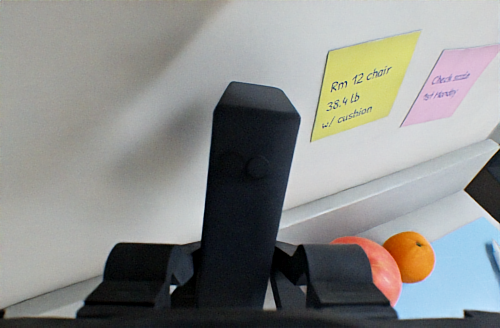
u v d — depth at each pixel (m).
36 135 0.151
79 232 0.213
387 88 0.236
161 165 0.199
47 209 0.187
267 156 0.103
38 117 0.145
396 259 0.335
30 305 0.239
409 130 0.298
